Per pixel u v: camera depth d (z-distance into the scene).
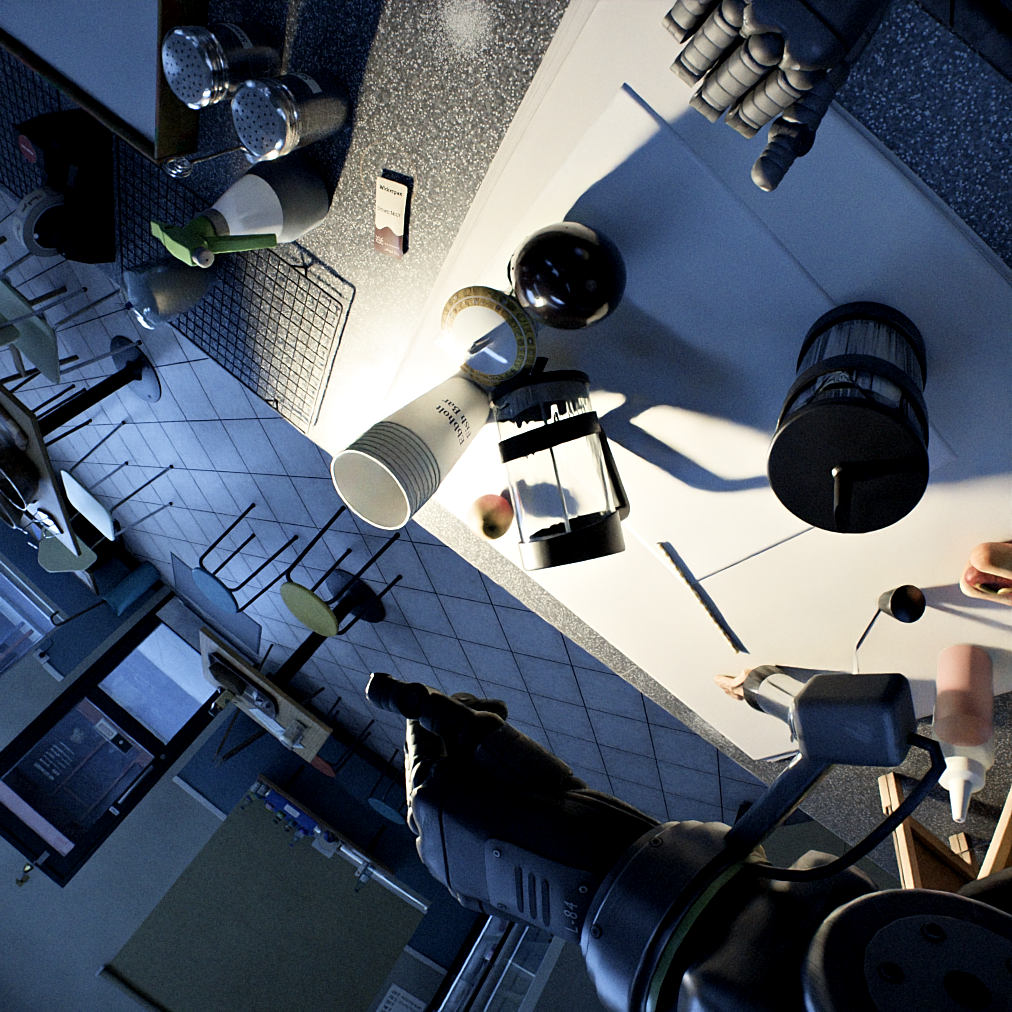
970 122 0.363
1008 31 0.842
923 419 0.377
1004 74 0.339
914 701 0.709
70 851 3.598
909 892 0.135
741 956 0.130
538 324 0.615
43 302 2.897
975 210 0.394
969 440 0.493
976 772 0.519
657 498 0.705
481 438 0.776
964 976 0.110
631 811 0.187
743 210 0.469
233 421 2.698
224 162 0.684
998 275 0.407
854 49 0.206
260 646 4.509
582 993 2.927
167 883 3.758
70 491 3.146
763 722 0.872
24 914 3.311
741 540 0.685
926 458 0.350
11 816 3.540
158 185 0.737
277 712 2.657
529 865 0.182
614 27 0.421
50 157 0.680
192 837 3.974
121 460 3.639
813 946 0.125
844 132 0.399
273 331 0.841
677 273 0.530
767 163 0.237
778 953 0.130
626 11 0.410
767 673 0.750
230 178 0.696
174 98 0.605
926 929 0.122
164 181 0.749
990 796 0.757
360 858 4.250
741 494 0.647
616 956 0.148
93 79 0.628
